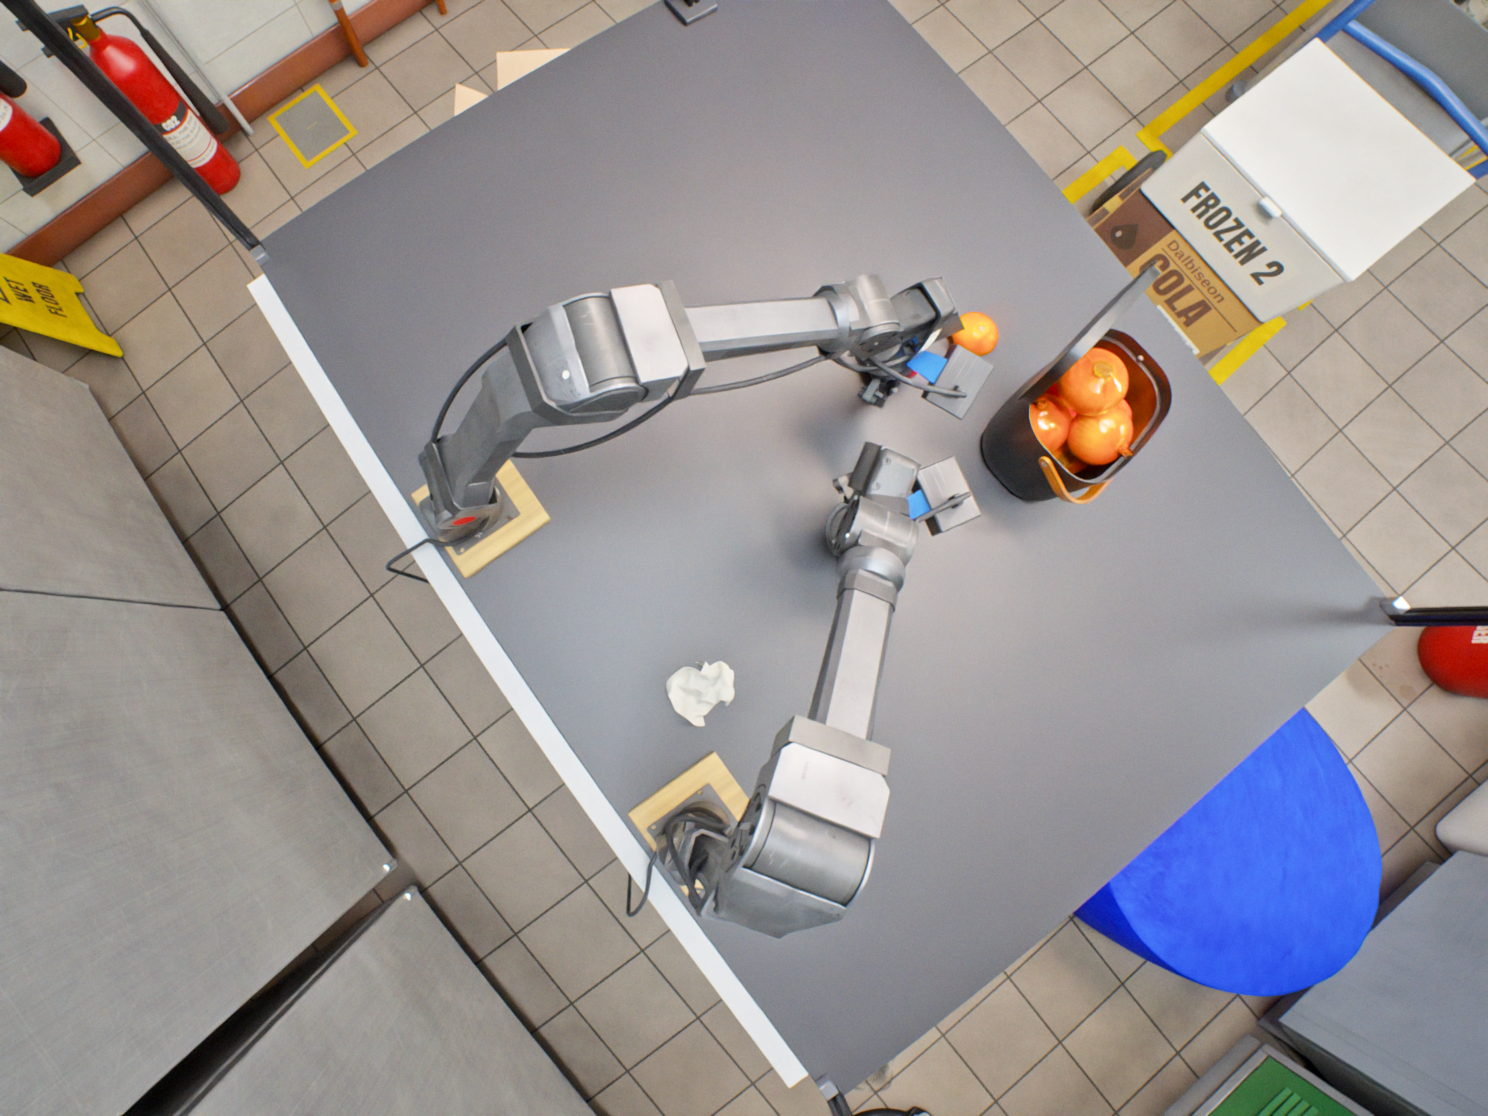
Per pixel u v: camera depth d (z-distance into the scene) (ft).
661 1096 4.763
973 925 2.766
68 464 4.143
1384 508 5.403
